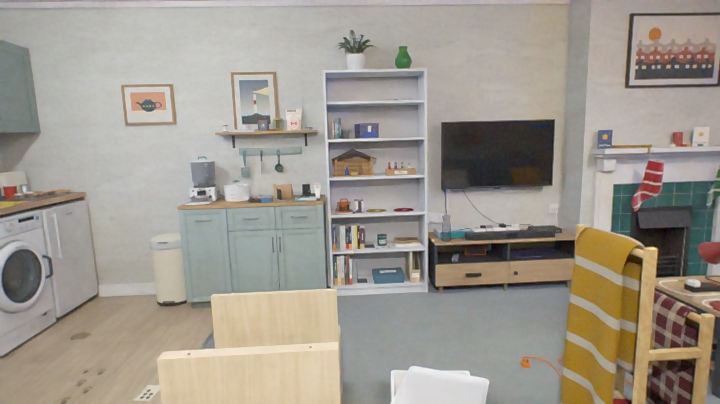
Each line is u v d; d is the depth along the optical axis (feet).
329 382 3.018
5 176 10.393
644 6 10.737
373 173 11.629
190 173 11.604
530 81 11.818
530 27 11.594
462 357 8.061
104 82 11.109
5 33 10.781
